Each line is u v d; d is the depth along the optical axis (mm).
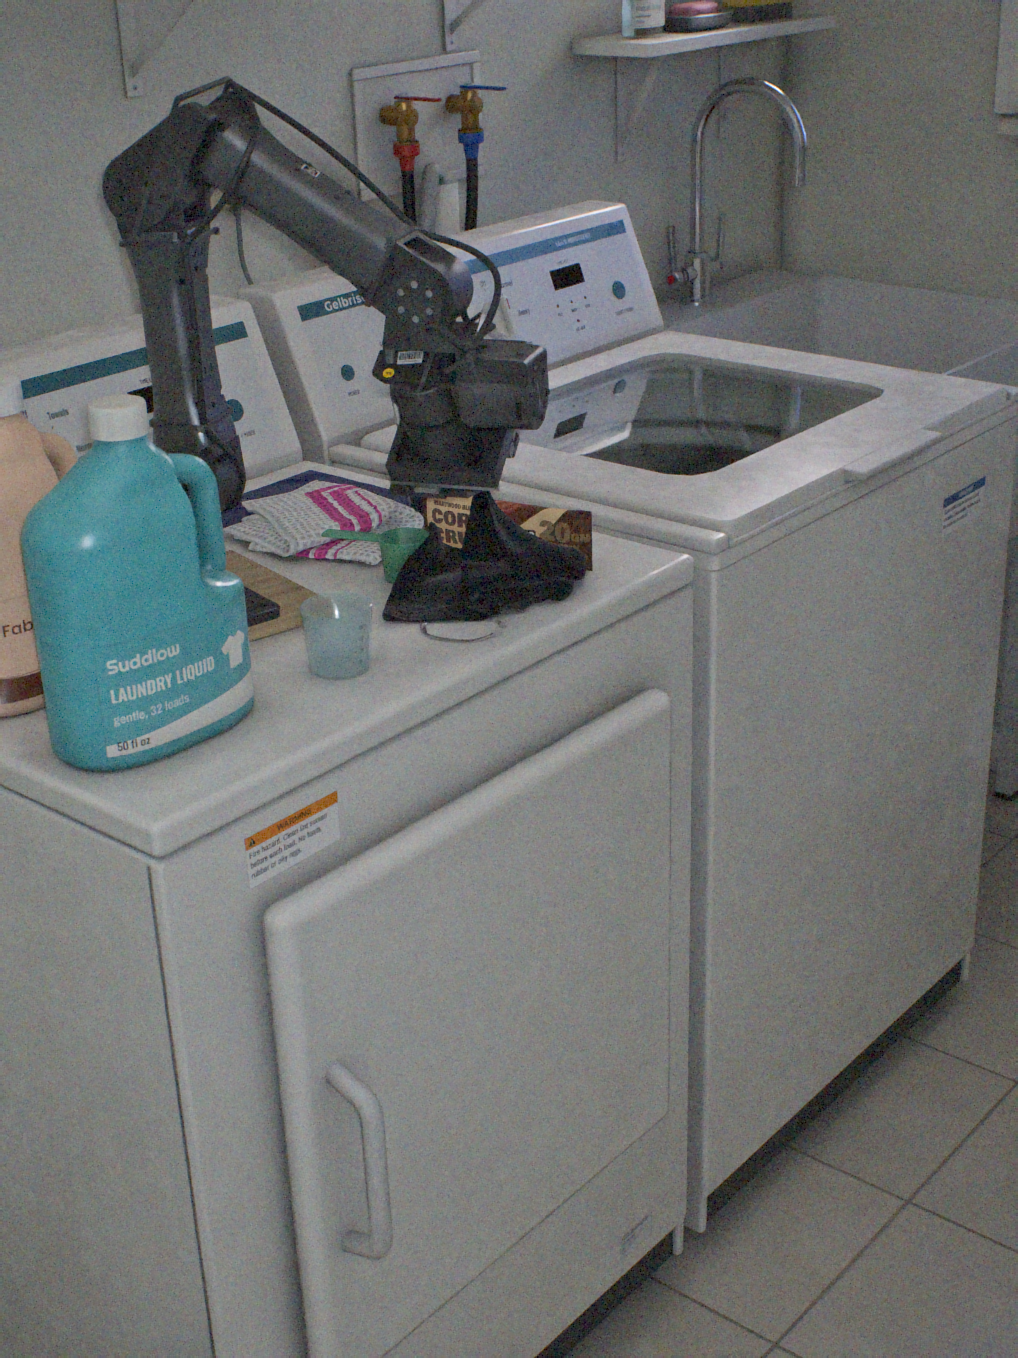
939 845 2431
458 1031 1608
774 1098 2228
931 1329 2065
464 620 1650
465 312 1526
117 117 2083
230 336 2052
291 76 2268
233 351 2053
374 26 2355
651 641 1763
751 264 3174
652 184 2897
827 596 2017
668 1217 2088
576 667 1676
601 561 1775
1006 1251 2175
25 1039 1561
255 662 1578
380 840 1518
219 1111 1445
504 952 1633
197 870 1360
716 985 2039
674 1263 2177
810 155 3136
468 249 1487
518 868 1618
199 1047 1408
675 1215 2101
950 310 2992
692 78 2910
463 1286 1720
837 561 2015
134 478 1341
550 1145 1776
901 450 2033
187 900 1359
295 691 1520
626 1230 2018
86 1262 1633
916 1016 2548
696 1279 2151
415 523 1853
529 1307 1895
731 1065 2116
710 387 2418
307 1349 1594
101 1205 1574
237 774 1385
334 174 2365
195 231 1489
